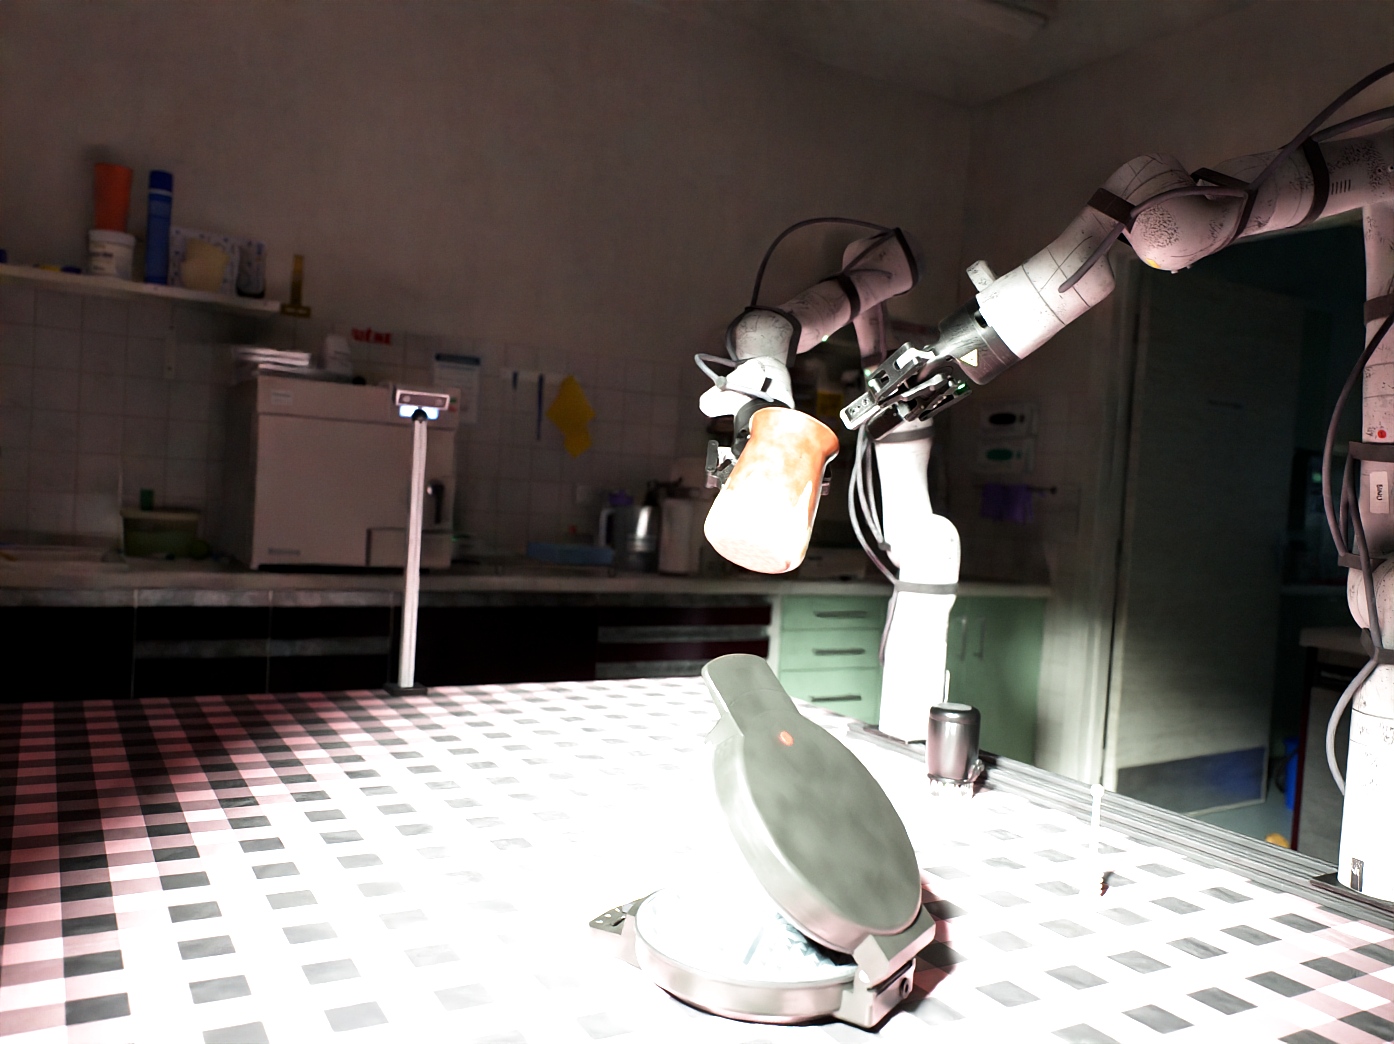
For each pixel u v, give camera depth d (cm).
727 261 399.6
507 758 148.9
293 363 279.8
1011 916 102.8
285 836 112.3
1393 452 107.1
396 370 341.7
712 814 129.1
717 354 400.0
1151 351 393.4
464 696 188.6
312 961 84.4
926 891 108.0
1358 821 108.0
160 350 308.6
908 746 164.0
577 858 111.2
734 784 78.0
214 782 129.5
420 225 343.3
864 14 372.7
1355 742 109.2
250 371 274.7
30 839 106.9
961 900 106.1
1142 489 395.9
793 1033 77.9
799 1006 77.0
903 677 165.9
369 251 336.1
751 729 82.8
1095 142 398.7
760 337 141.8
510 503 363.2
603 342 377.1
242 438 285.9
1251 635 443.2
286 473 272.6
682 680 217.6
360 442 281.1
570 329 370.7
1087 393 397.0
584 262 371.7
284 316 324.4
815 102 414.3
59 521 299.0
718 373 396.1
